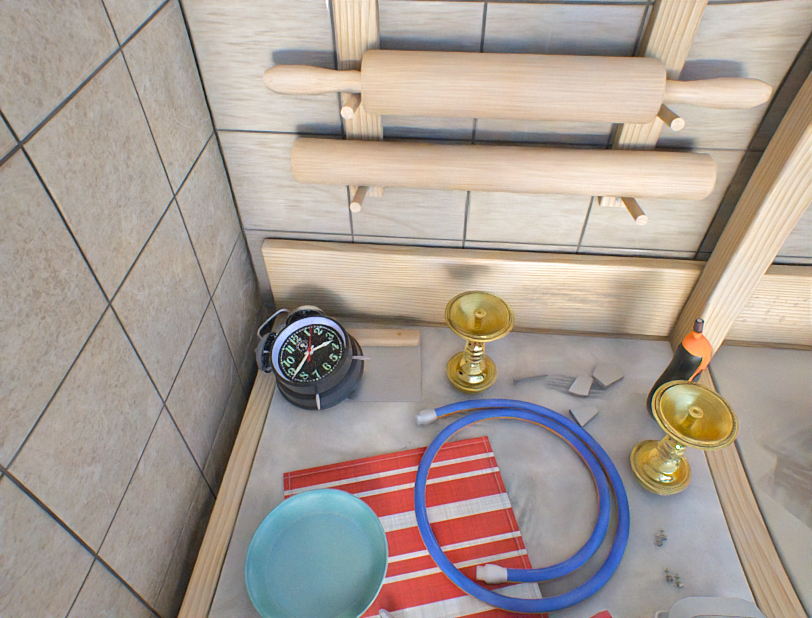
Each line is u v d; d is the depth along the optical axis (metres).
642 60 0.536
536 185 0.622
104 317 0.484
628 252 0.770
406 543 0.634
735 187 0.685
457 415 0.748
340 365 0.717
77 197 0.439
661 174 0.605
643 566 0.620
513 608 0.579
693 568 0.619
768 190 0.603
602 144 0.660
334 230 0.784
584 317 0.828
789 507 0.666
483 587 0.594
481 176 0.620
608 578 0.601
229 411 0.789
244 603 0.597
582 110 0.546
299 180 0.646
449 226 0.762
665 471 0.663
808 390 0.776
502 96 0.542
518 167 0.614
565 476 0.691
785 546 0.638
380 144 0.630
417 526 0.647
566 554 0.629
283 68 0.567
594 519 0.655
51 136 0.407
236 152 0.707
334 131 0.675
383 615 0.575
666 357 0.814
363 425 0.739
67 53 0.421
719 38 0.567
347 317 0.871
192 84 0.620
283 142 0.691
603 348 0.825
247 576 0.589
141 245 0.535
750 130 0.632
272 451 0.715
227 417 0.783
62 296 0.428
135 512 0.554
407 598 0.596
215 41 0.609
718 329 0.753
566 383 0.783
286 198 0.752
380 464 0.698
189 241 0.635
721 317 0.737
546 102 0.542
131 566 0.554
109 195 0.480
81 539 0.475
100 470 0.491
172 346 0.609
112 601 0.526
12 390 0.385
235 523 0.659
